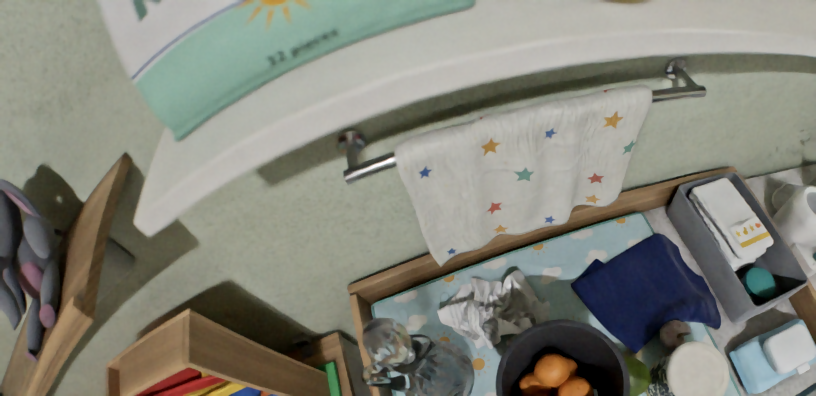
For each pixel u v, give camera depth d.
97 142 0.106
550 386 0.522
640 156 0.664
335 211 0.456
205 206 0.309
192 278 0.380
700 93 0.456
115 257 0.221
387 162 0.358
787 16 0.256
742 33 0.226
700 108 0.589
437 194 0.436
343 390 0.681
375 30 0.175
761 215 0.744
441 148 0.370
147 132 0.171
